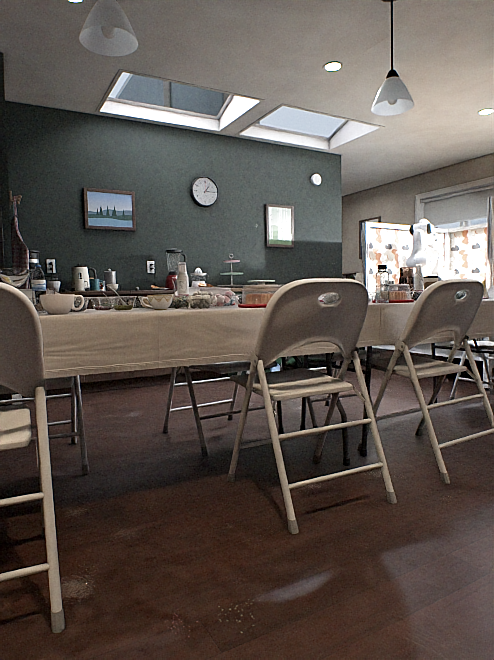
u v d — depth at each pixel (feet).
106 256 13.893
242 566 4.415
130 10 8.566
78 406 7.098
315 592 3.998
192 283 14.677
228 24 9.106
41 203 12.935
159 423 9.518
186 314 5.361
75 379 7.225
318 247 17.713
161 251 14.714
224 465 7.088
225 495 6.015
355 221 24.954
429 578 4.148
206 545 4.805
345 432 6.901
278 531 5.064
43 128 12.840
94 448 7.995
